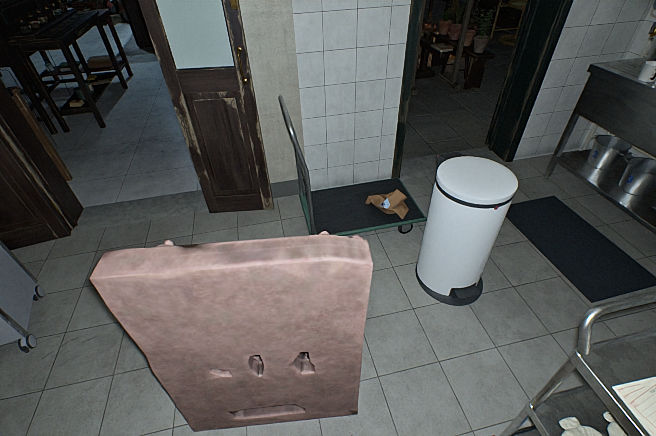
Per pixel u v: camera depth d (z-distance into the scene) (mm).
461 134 3269
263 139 2273
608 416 965
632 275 1959
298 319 950
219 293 845
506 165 2850
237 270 796
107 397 1538
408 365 1610
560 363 1598
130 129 3536
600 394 738
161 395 1538
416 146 3123
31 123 2516
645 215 2049
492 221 1520
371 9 1918
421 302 1869
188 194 2658
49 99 3298
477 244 1606
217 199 2393
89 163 3053
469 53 3866
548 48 2299
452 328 1747
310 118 2253
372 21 1959
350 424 1430
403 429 1411
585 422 967
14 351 1717
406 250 2161
